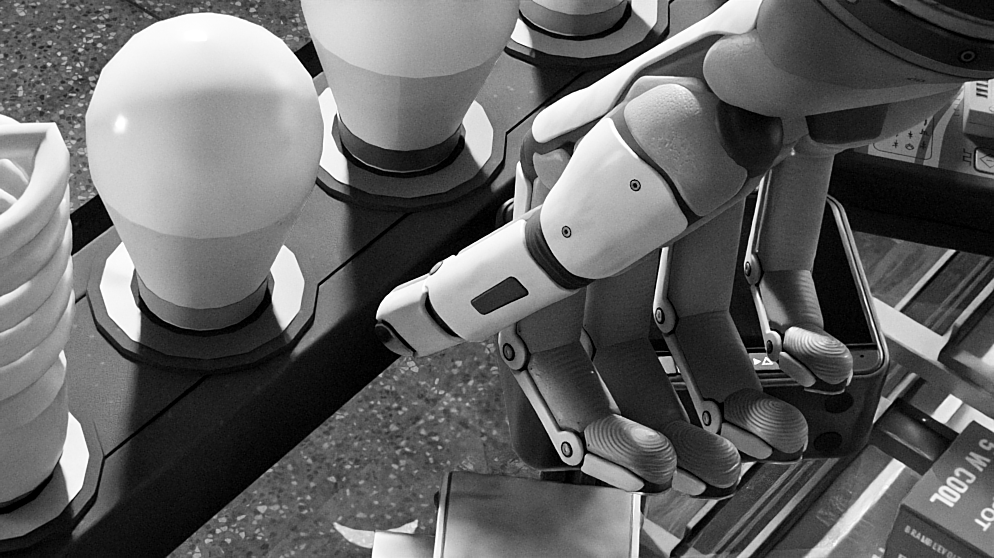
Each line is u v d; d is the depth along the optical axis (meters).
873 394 0.666
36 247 0.544
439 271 0.533
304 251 0.673
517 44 0.743
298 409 0.662
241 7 2.305
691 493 0.540
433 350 0.549
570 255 0.503
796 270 0.565
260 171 0.602
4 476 0.586
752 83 0.471
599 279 0.555
